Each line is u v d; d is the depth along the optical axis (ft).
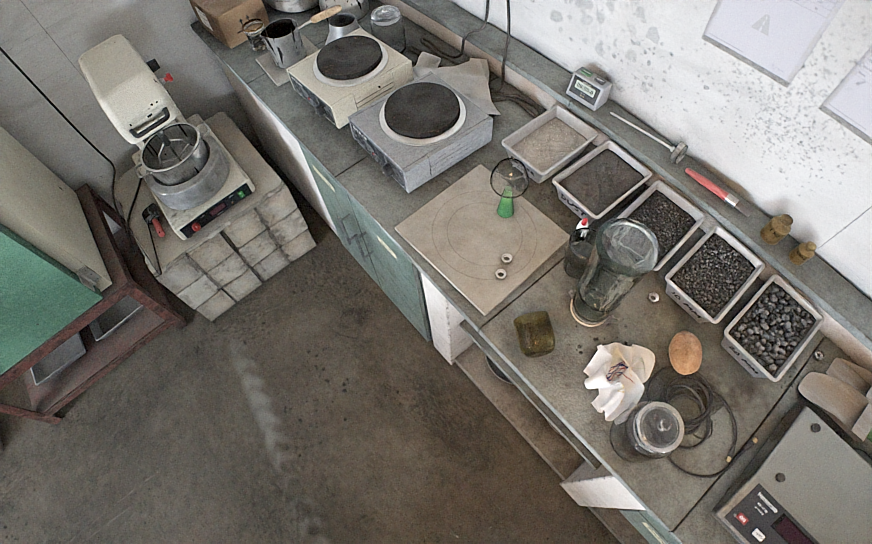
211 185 5.133
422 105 3.858
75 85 5.130
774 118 2.806
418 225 3.754
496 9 4.366
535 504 5.219
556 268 3.544
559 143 3.924
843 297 2.930
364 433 5.750
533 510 5.189
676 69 3.215
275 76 4.788
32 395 5.782
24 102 4.832
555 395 3.102
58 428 5.940
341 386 6.051
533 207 3.766
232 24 4.953
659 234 3.423
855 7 2.033
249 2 4.912
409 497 5.357
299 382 6.106
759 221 3.268
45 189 4.880
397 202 3.921
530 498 5.256
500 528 5.122
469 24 4.558
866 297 2.949
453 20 4.608
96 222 5.734
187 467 5.633
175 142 5.244
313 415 5.890
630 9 3.194
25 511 5.399
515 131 3.891
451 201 3.842
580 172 3.736
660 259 3.327
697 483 2.748
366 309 6.538
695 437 2.885
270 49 4.656
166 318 6.176
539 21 4.027
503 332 3.338
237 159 5.914
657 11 3.025
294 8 5.311
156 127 4.067
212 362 6.303
